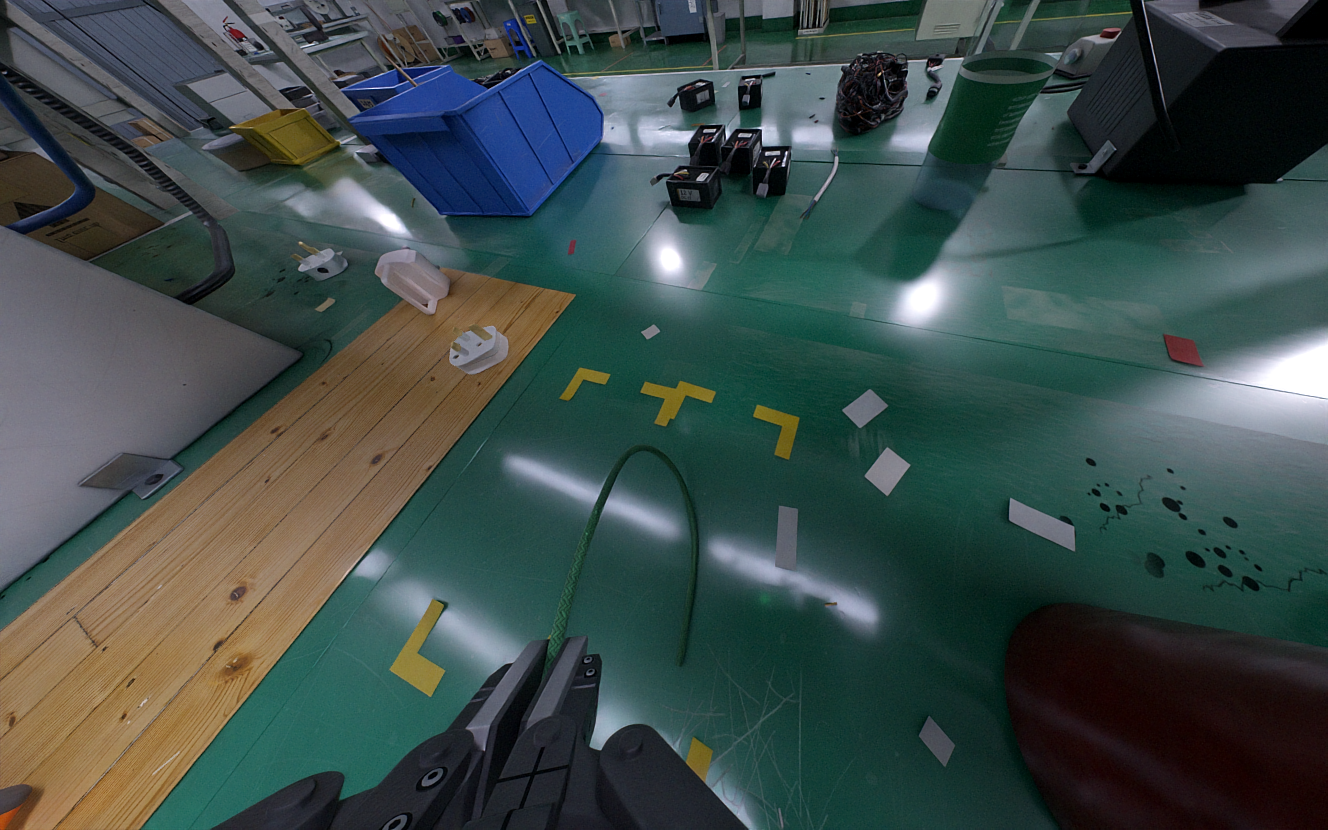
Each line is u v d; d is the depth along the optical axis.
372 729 0.177
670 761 0.058
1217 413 0.220
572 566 0.109
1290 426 0.210
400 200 0.604
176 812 0.168
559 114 0.540
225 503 0.269
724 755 0.157
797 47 3.781
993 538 0.194
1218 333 0.254
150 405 0.288
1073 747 0.119
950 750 0.149
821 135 0.549
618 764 0.057
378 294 0.427
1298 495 0.188
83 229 0.605
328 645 0.203
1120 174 0.369
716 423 0.260
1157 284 0.288
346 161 0.784
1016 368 0.256
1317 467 0.195
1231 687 0.091
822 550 0.201
